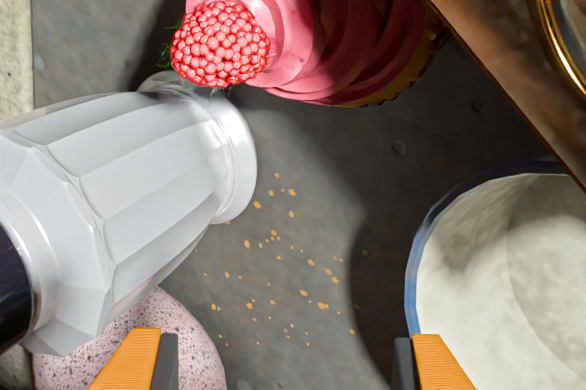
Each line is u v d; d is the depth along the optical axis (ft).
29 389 1.716
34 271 1.097
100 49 1.390
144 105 1.232
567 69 0.645
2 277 1.068
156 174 1.181
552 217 1.114
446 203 1.024
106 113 1.199
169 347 0.472
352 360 1.344
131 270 1.157
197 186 1.228
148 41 1.343
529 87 0.671
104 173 1.136
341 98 1.068
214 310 1.441
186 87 1.302
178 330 1.367
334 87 1.038
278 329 1.392
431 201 1.205
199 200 1.228
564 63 0.645
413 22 1.015
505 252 1.156
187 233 1.227
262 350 1.420
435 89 1.155
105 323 1.177
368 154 1.228
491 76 0.690
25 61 1.474
